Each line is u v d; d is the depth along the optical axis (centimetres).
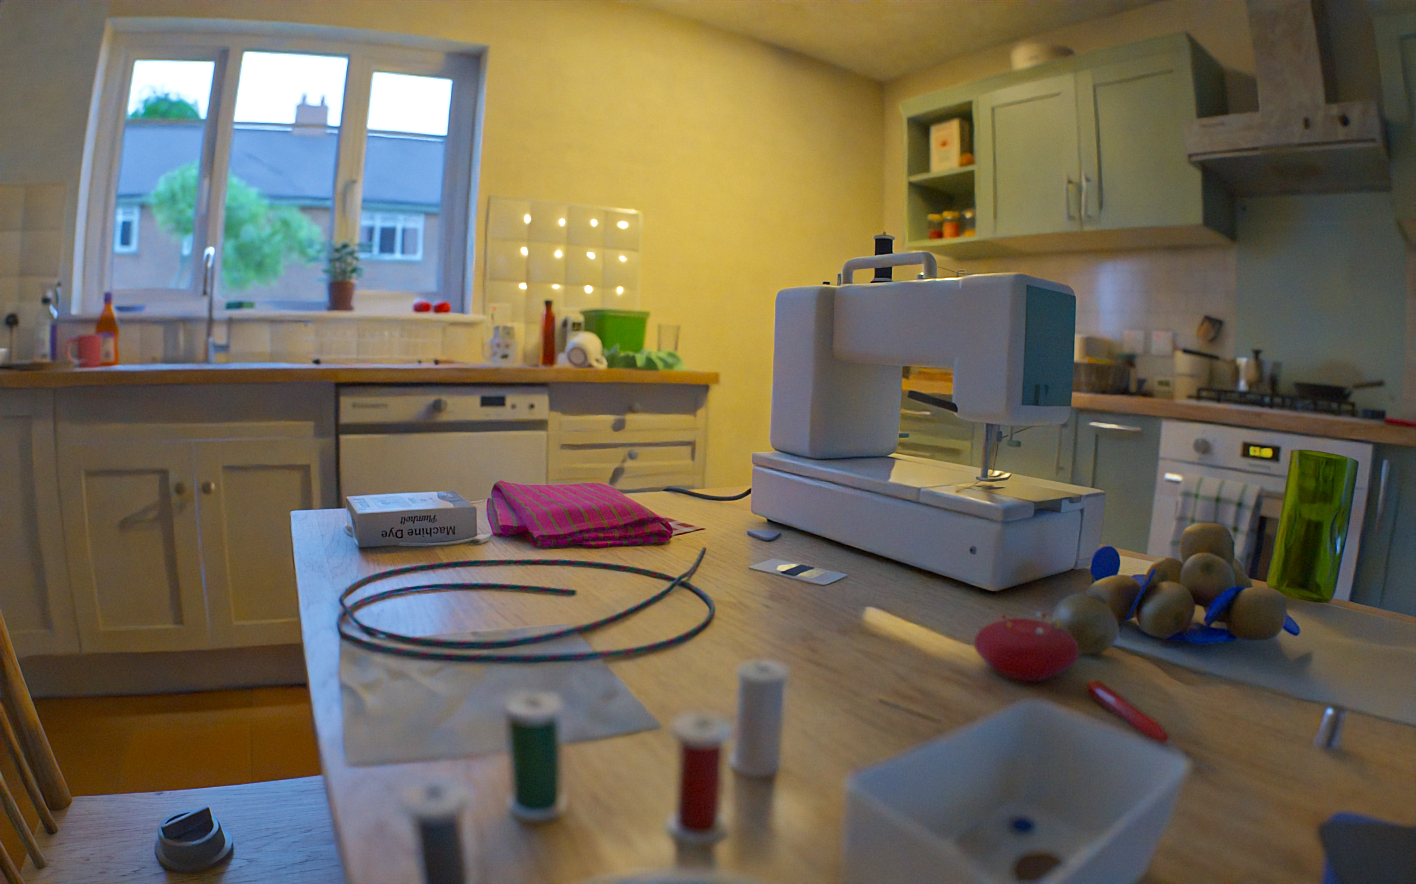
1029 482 74.1
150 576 163.5
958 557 64.7
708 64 289.3
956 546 65.0
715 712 40.6
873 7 257.6
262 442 175.8
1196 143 168.8
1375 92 146.6
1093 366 202.1
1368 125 123.7
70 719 144.9
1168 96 186.0
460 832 22.4
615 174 275.8
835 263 333.9
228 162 218.0
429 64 247.8
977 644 46.7
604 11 263.6
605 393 223.8
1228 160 164.4
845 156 330.5
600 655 47.7
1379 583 122.6
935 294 70.6
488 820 28.8
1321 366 175.2
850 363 86.2
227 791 69.0
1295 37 149.9
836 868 26.3
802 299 86.3
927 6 250.3
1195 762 30.7
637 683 44.2
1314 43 145.2
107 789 121.6
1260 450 148.8
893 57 305.8
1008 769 29.2
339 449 185.3
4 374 134.8
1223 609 46.6
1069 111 218.5
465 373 197.9
